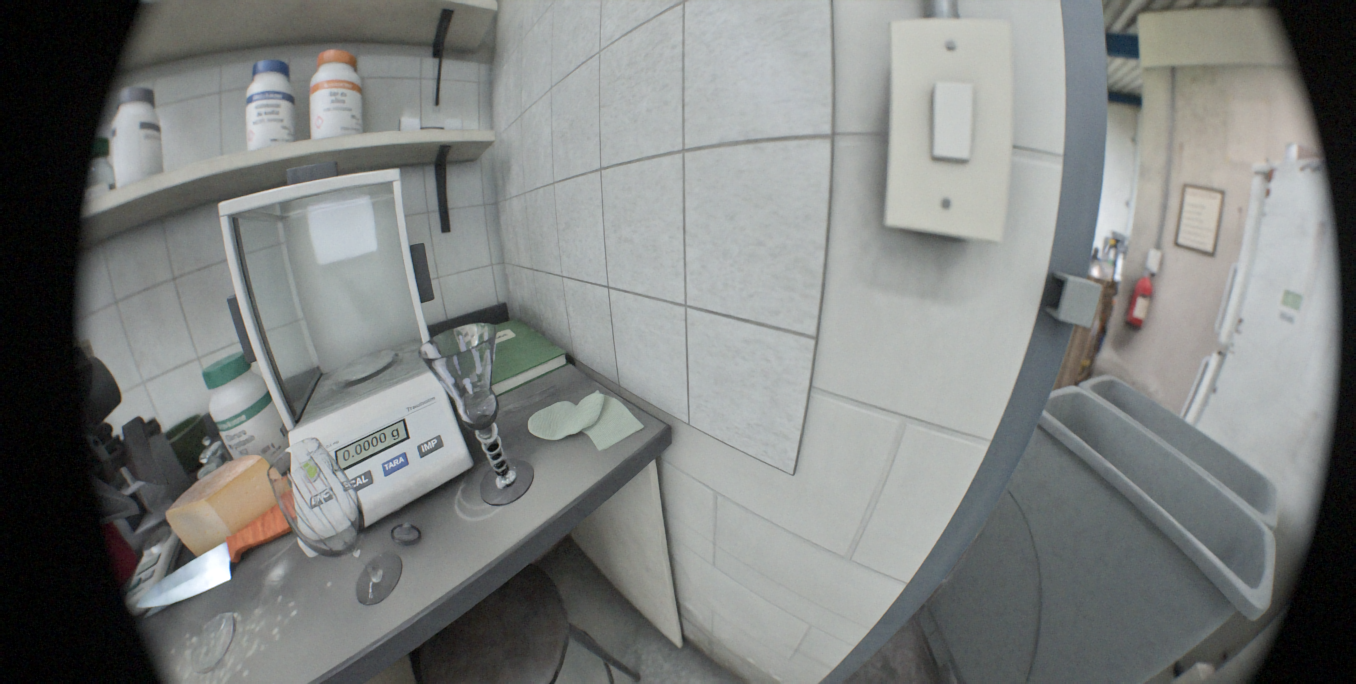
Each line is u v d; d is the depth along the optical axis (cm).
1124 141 112.6
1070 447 27.9
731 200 25.5
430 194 50.1
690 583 54.1
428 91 42.8
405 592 13.2
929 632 53.5
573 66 33.7
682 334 33.6
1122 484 17.5
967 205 12.1
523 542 20.7
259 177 15.5
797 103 19.6
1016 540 36.4
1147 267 64.3
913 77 11.8
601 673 59.5
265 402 14.6
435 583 14.9
